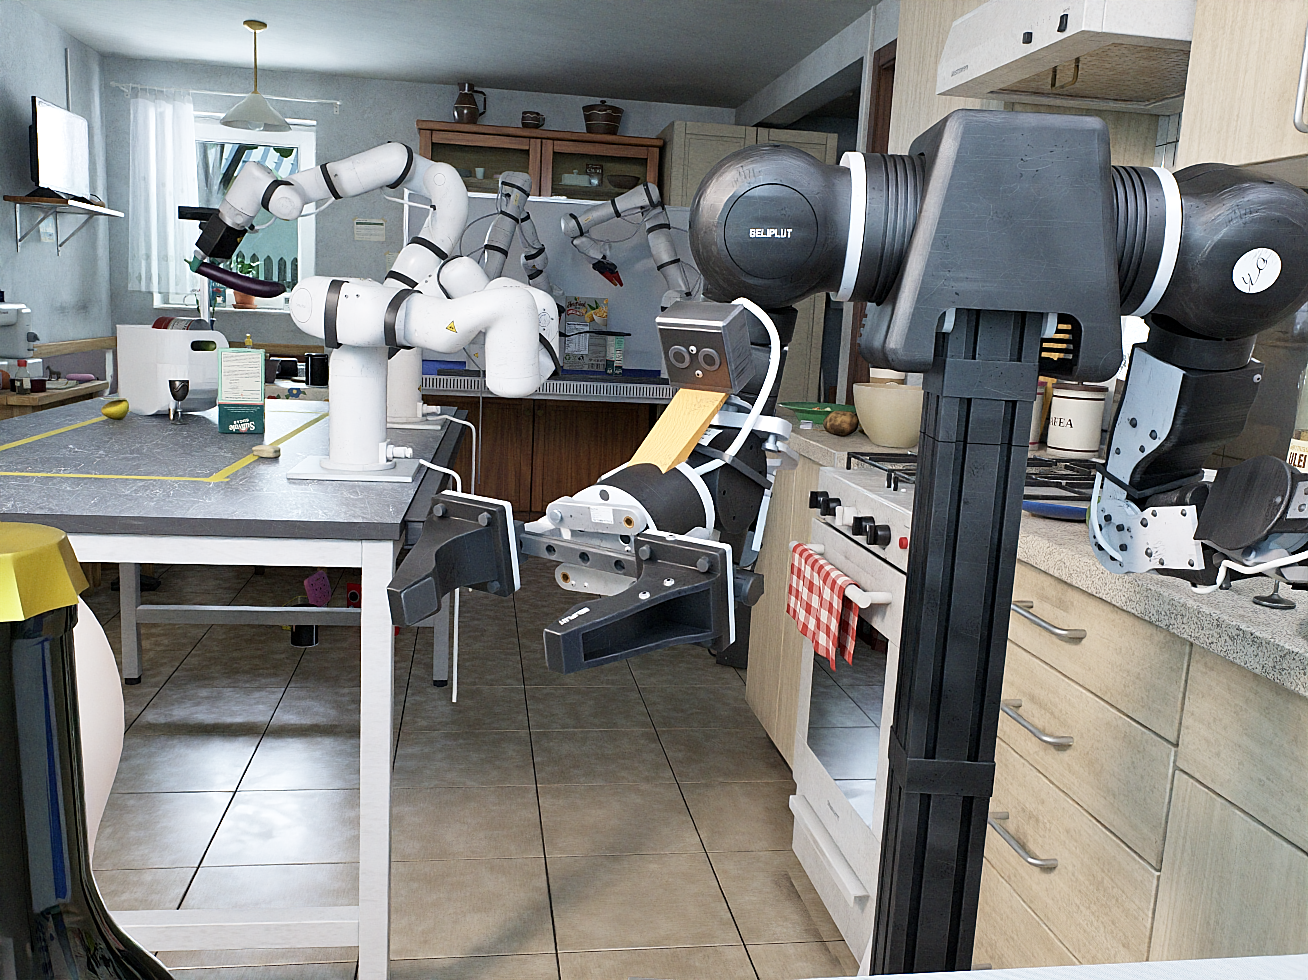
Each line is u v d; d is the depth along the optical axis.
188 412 2.551
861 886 1.791
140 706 2.900
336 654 3.398
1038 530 1.391
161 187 5.206
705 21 3.948
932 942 0.793
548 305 1.791
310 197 2.556
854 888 1.784
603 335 4.805
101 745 0.230
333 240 5.421
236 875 2.093
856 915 1.839
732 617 0.466
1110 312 0.687
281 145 5.459
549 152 5.220
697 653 3.598
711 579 0.447
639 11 3.862
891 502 1.719
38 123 4.074
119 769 2.520
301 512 1.508
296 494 1.638
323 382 4.166
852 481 1.916
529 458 5.340
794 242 0.693
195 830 2.257
